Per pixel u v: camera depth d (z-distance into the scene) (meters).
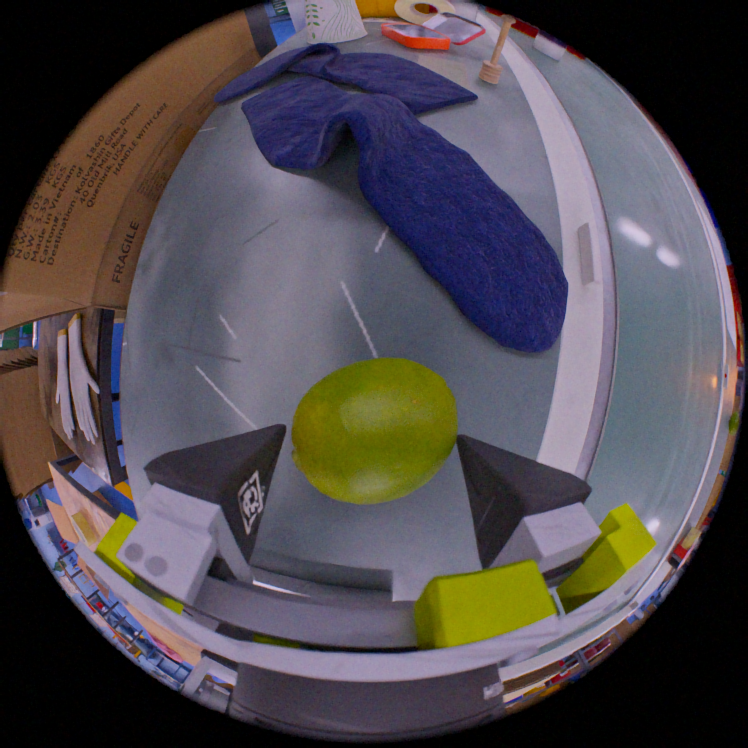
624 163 0.113
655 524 0.125
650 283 0.122
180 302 0.140
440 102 0.117
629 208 0.119
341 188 0.131
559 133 0.116
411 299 0.132
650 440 0.127
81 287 0.156
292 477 0.139
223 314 0.138
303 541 0.141
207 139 0.135
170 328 0.141
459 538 0.135
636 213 0.118
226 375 0.140
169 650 0.333
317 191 0.132
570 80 0.102
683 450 0.120
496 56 0.076
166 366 0.143
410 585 0.138
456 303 0.127
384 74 0.117
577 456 0.129
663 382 0.124
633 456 0.129
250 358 0.138
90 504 0.295
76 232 0.115
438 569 0.137
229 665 0.066
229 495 0.055
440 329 0.132
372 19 0.111
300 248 0.134
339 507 0.138
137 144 0.133
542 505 0.050
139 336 0.144
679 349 0.120
